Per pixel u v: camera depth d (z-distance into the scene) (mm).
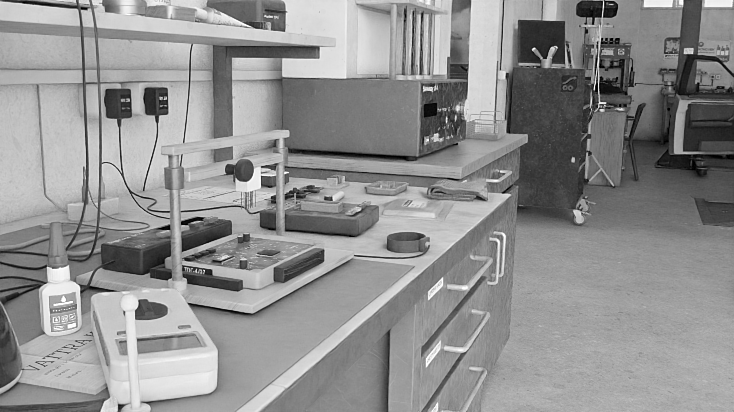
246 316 801
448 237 1207
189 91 1688
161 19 1113
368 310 835
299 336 745
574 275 4158
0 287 884
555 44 5619
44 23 899
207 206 1432
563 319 3413
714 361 2936
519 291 3838
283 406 619
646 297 3769
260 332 754
